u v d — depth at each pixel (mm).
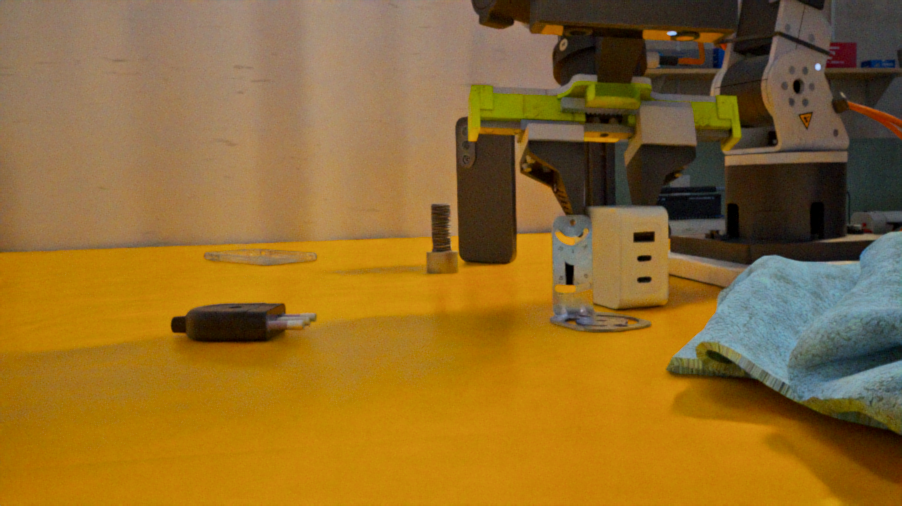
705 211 3421
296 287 706
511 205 854
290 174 1327
